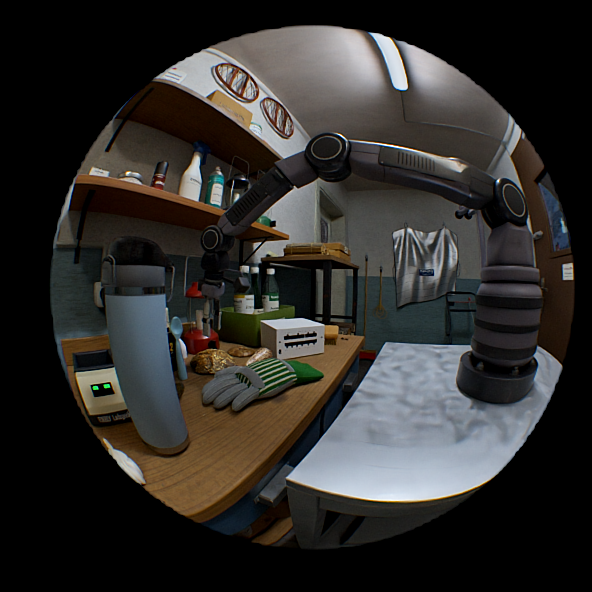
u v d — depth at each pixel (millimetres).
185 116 423
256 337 692
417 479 126
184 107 375
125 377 144
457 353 493
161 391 170
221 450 205
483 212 315
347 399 856
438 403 272
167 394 178
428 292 2547
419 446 182
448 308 2107
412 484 120
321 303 2485
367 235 2863
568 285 374
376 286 2836
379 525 279
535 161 438
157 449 147
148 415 151
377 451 188
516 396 187
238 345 660
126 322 148
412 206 2616
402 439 203
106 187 231
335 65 732
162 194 380
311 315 1698
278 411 327
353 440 215
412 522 228
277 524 405
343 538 261
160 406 164
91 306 333
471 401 248
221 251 437
